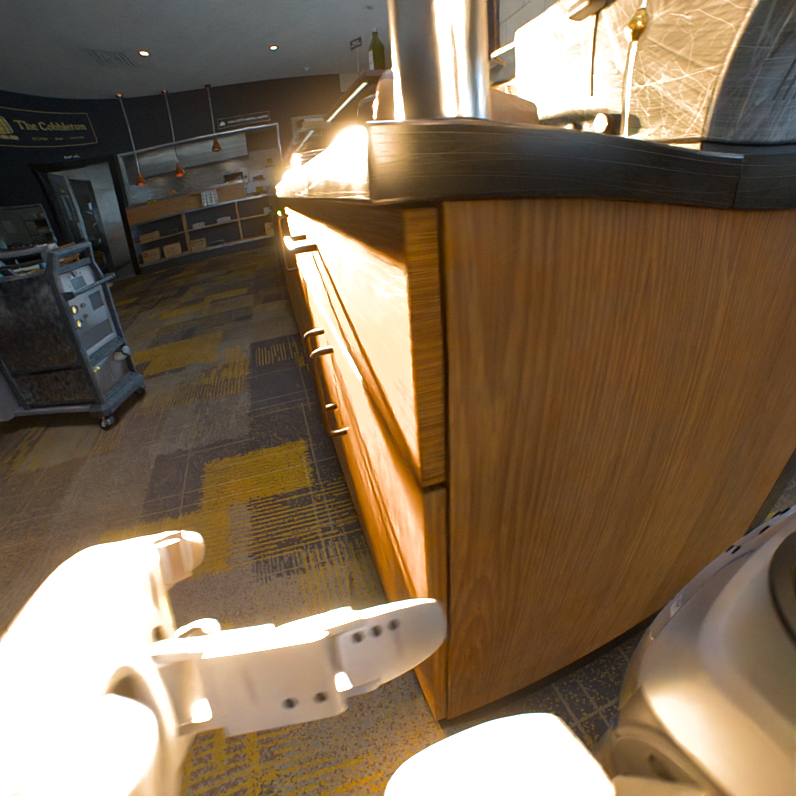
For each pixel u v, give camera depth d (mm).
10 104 4513
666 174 200
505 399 256
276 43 3992
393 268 219
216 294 3787
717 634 86
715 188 218
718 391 357
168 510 1200
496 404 255
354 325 385
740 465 488
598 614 535
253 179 9431
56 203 5167
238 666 93
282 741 615
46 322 1397
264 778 559
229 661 93
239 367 2145
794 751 68
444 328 224
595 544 403
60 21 3238
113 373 1723
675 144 288
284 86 5559
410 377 237
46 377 1544
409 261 196
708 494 481
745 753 74
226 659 93
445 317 219
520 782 102
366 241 263
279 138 5998
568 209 206
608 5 299
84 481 1337
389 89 246
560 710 633
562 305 236
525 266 215
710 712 80
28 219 7620
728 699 76
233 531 1120
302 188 411
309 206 540
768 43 238
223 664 92
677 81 264
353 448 675
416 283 202
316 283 665
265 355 2258
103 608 88
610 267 234
